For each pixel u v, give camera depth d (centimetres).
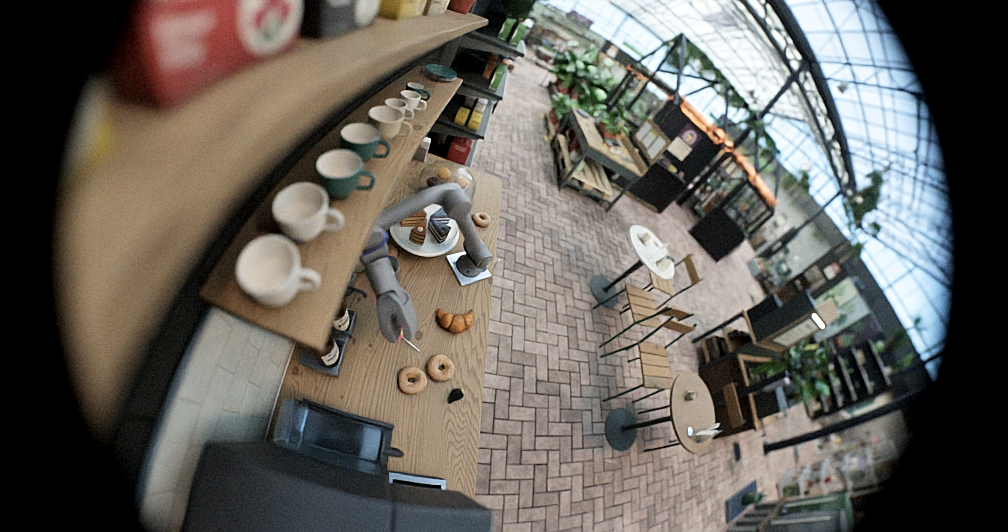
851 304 358.9
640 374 230.7
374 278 60.4
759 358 245.8
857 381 273.4
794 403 269.5
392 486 33.5
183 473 15.1
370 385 67.7
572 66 615.1
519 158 371.6
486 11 172.9
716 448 207.0
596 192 379.2
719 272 496.3
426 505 26.1
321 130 49.1
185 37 5.1
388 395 68.3
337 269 36.6
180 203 5.5
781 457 239.0
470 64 182.0
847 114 267.3
